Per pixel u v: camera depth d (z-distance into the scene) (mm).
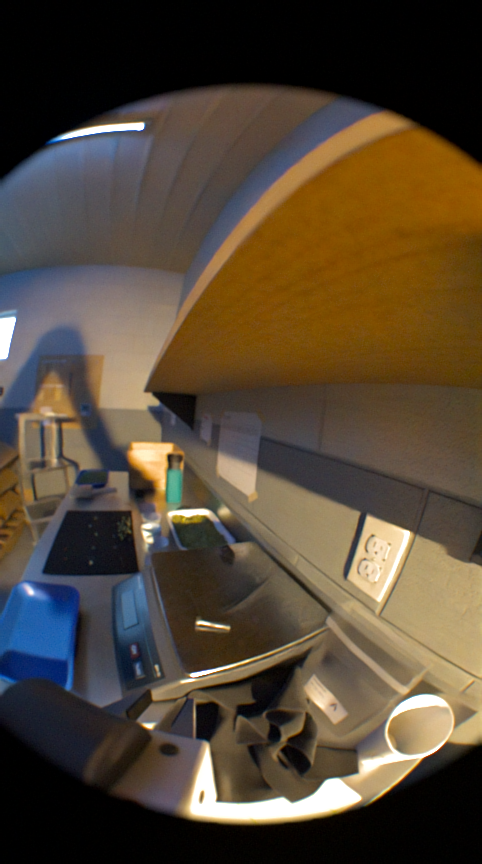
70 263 1453
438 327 89
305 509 424
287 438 480
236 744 119
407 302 79
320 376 317
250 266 80
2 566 965
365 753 70
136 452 940
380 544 271
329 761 79
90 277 1670
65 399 1890
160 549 526
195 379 510
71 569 390
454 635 143
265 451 555
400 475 259
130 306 1998
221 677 200
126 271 1846
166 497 888
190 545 592
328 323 132
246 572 388
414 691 137
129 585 355
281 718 144
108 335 1975
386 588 254
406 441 252
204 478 982
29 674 107
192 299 131
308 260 70
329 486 373
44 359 1669
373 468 298
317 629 258
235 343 208
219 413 836
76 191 505
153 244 1505
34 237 764
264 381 447
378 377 249
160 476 1010
